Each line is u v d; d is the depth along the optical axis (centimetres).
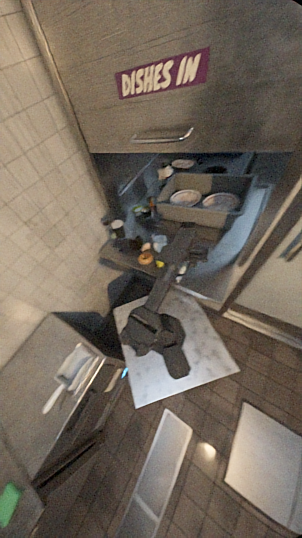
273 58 35.6
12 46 53.7
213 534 90.9
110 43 47.7
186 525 95.0
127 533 97.9
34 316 96.2
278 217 61.5
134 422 125.3
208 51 39.4
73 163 84.0
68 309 118.0
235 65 39.1
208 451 109.2
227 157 146.7
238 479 100.0
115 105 59.5
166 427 119.8
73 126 74.8
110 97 58.5
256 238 68.9
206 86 44.2
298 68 34.8
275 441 105.0
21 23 53.3
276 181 235.8
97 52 50.9
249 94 41.3
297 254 69.3
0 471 66.4
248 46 36.1
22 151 65.4
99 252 124.6
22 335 94.1
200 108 48.1
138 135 63.1
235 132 48.0
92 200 102.0
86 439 100.3
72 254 103.4
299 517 86.4
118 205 116.2
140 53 46.0
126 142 67.8
